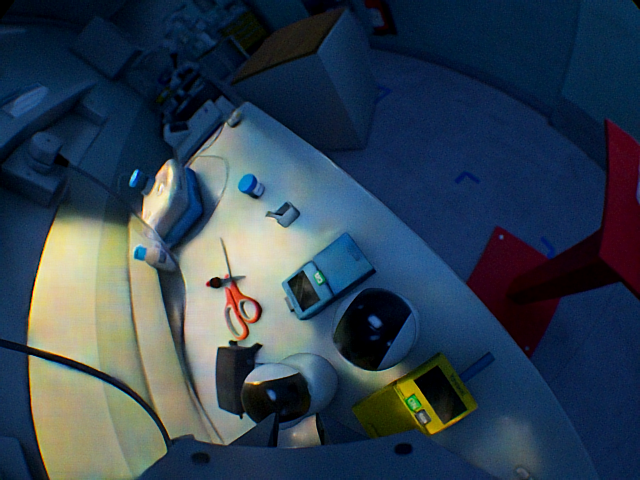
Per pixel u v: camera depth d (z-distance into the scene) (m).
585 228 0.706
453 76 1.333
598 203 0.672
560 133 0.857
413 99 1.423
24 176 0.086
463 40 1.010
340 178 0.353
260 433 0.095
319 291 0.285
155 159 0.975
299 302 0.292
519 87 0.956
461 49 1.102
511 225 0.935
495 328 0.203
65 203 0.340
